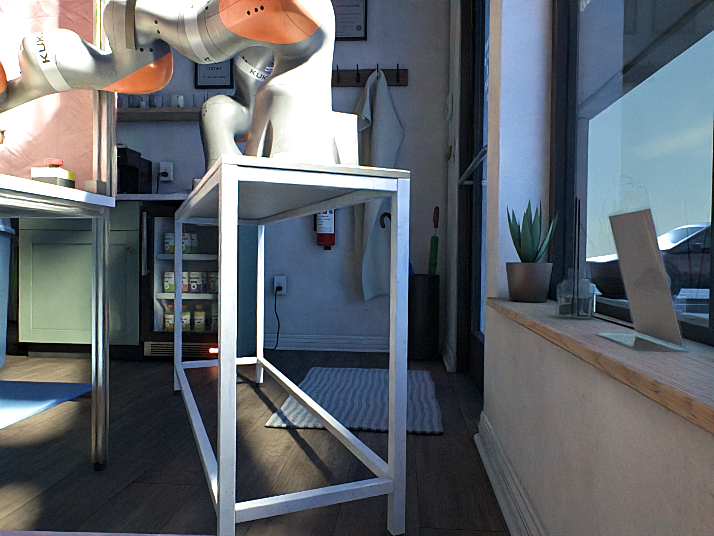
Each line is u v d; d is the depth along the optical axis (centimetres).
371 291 305.1
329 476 134.6
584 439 73.4
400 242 101.5
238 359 220.1
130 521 110.8
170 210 269.8
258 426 173.2
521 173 142.5
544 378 94.3
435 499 122.5
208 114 188.0
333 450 152.6
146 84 126.0
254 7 102.6
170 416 182.8
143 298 271.7
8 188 101.5
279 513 92.9
